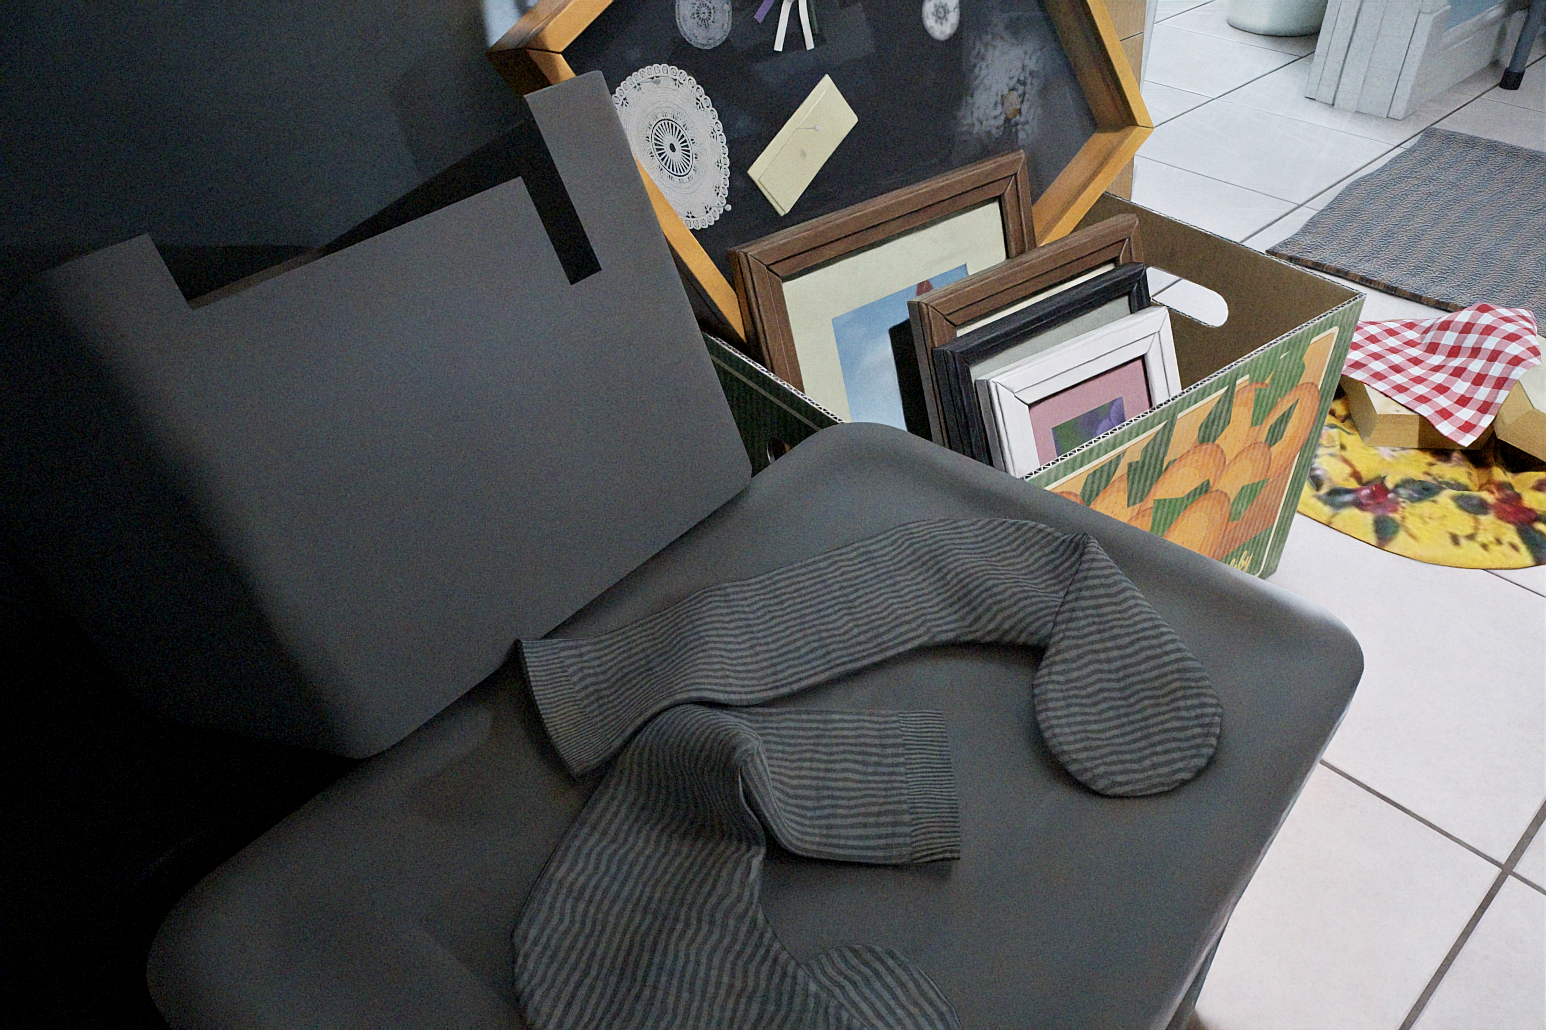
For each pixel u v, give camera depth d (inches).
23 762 24.68
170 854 22.75
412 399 17.37
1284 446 36.54
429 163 30.45
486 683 18.66
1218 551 37.34
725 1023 14.05
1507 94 79.32
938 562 20.48
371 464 16.92
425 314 17.55
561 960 14.81
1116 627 18.69
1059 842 16.36
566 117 19.34
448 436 17.74
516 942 15.00
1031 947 15.16
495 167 23.26
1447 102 78.26
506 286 18.49
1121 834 16.51
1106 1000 14.37
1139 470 31.20
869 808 16.47
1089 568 19.28
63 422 16.99
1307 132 74.37
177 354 15.20
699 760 15.95
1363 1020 28.68
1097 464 29.59
